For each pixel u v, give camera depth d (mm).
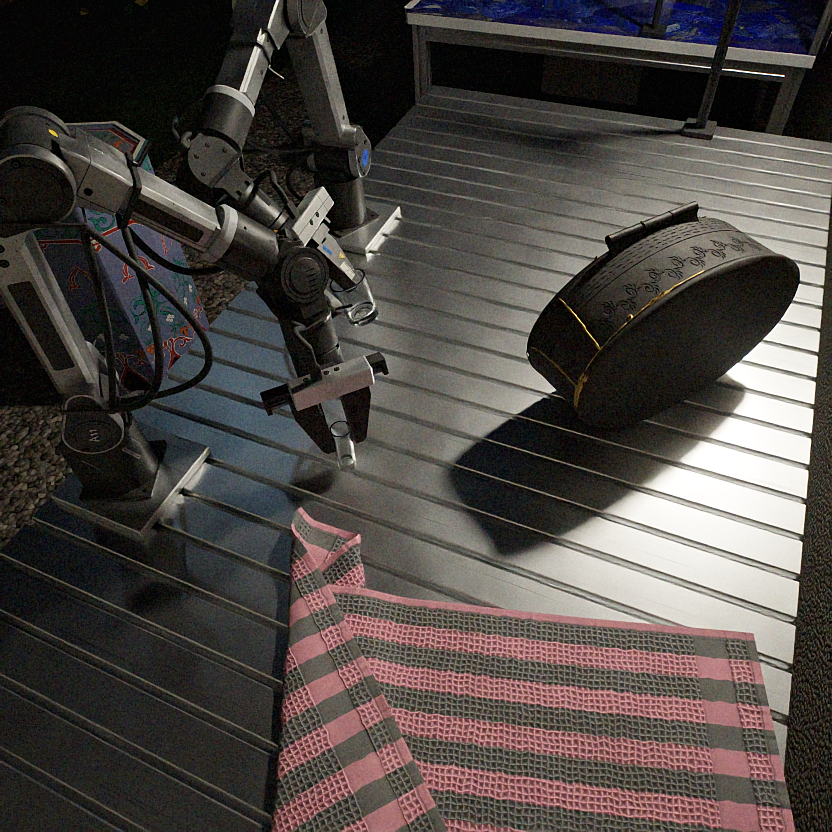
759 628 705
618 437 878
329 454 881
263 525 828
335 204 1154
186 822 612
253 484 855
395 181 1315
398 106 3308
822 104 2369
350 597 732
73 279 1710
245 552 791
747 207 1205
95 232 570
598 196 1249
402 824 596
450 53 3697
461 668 689
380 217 1211
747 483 826
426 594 746
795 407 898
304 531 797
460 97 1539
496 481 850
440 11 2009
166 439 892
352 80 3526
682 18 1893
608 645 697
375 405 934
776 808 596
